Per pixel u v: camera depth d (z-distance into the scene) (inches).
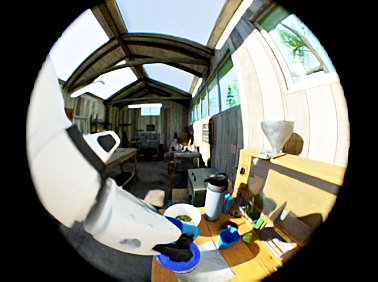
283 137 7.52
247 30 10.46
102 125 100.22
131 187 63.10
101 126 97.96
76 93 31.18
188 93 111.23
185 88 103.89
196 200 20.85
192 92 104.44
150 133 155.73
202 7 10.67
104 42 24.18
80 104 51.96
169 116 159.79
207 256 4.47
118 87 93.51
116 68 37.29
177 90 109.23
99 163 1.99
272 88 12.04
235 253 3.88
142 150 153.45
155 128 157.82
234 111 27.98
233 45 19.86
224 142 35.48
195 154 48.86
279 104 11.22
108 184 2.55
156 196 57.60
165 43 39.33
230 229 7.08
